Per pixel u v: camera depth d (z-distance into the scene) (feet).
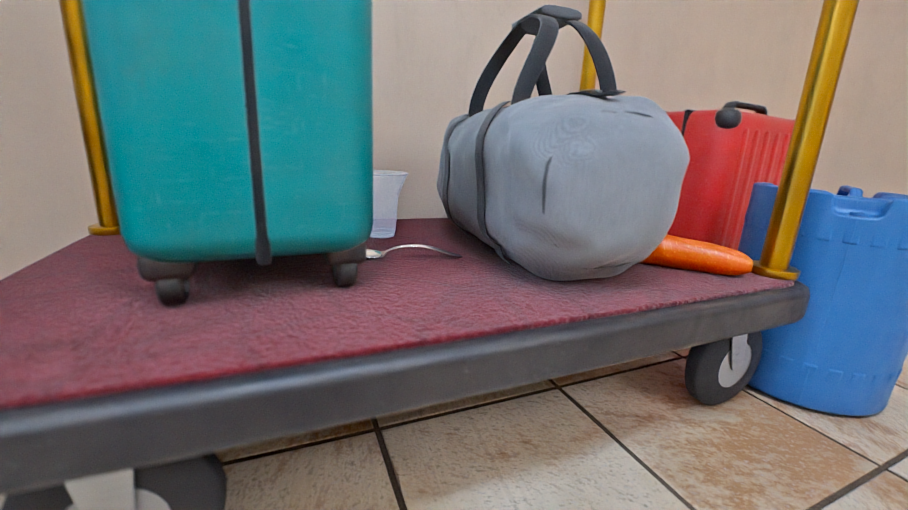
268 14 1.109
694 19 3.755
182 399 0.882
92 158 2.030
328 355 1.048
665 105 3.892
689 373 2.132
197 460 1.171
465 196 1.952
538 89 2.319
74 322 1.141
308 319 1.243
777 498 1.642
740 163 2.971
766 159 3.140
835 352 2.098
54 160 2.232
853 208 2.027
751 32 4.093
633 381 2.466
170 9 1.013
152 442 0.867
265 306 1.321
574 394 2.307
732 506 1.597
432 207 3.218
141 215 1.113
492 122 1.687
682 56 3.815
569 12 1.809
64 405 0.824
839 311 2.054
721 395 2.192
